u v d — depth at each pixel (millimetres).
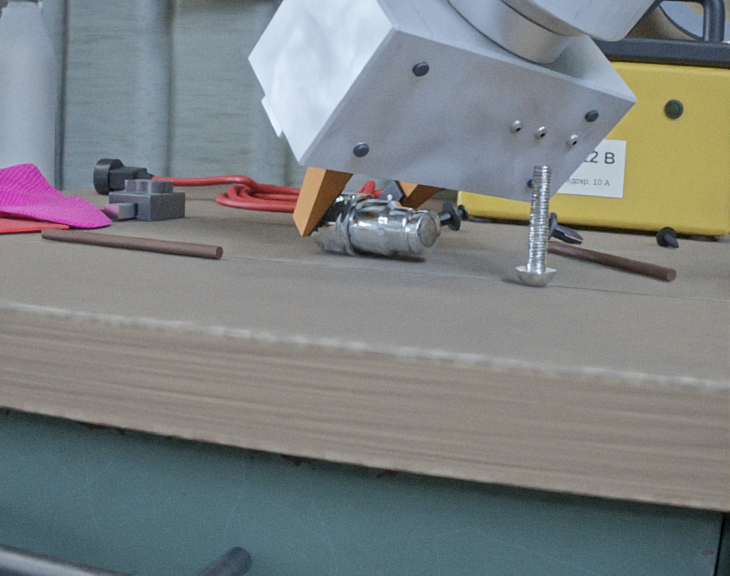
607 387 263
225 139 876
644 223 598
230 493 326
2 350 319
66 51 913
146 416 306
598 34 354
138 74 892
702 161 581
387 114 367
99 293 340
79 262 406
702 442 257
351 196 450
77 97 914
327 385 286
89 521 345
